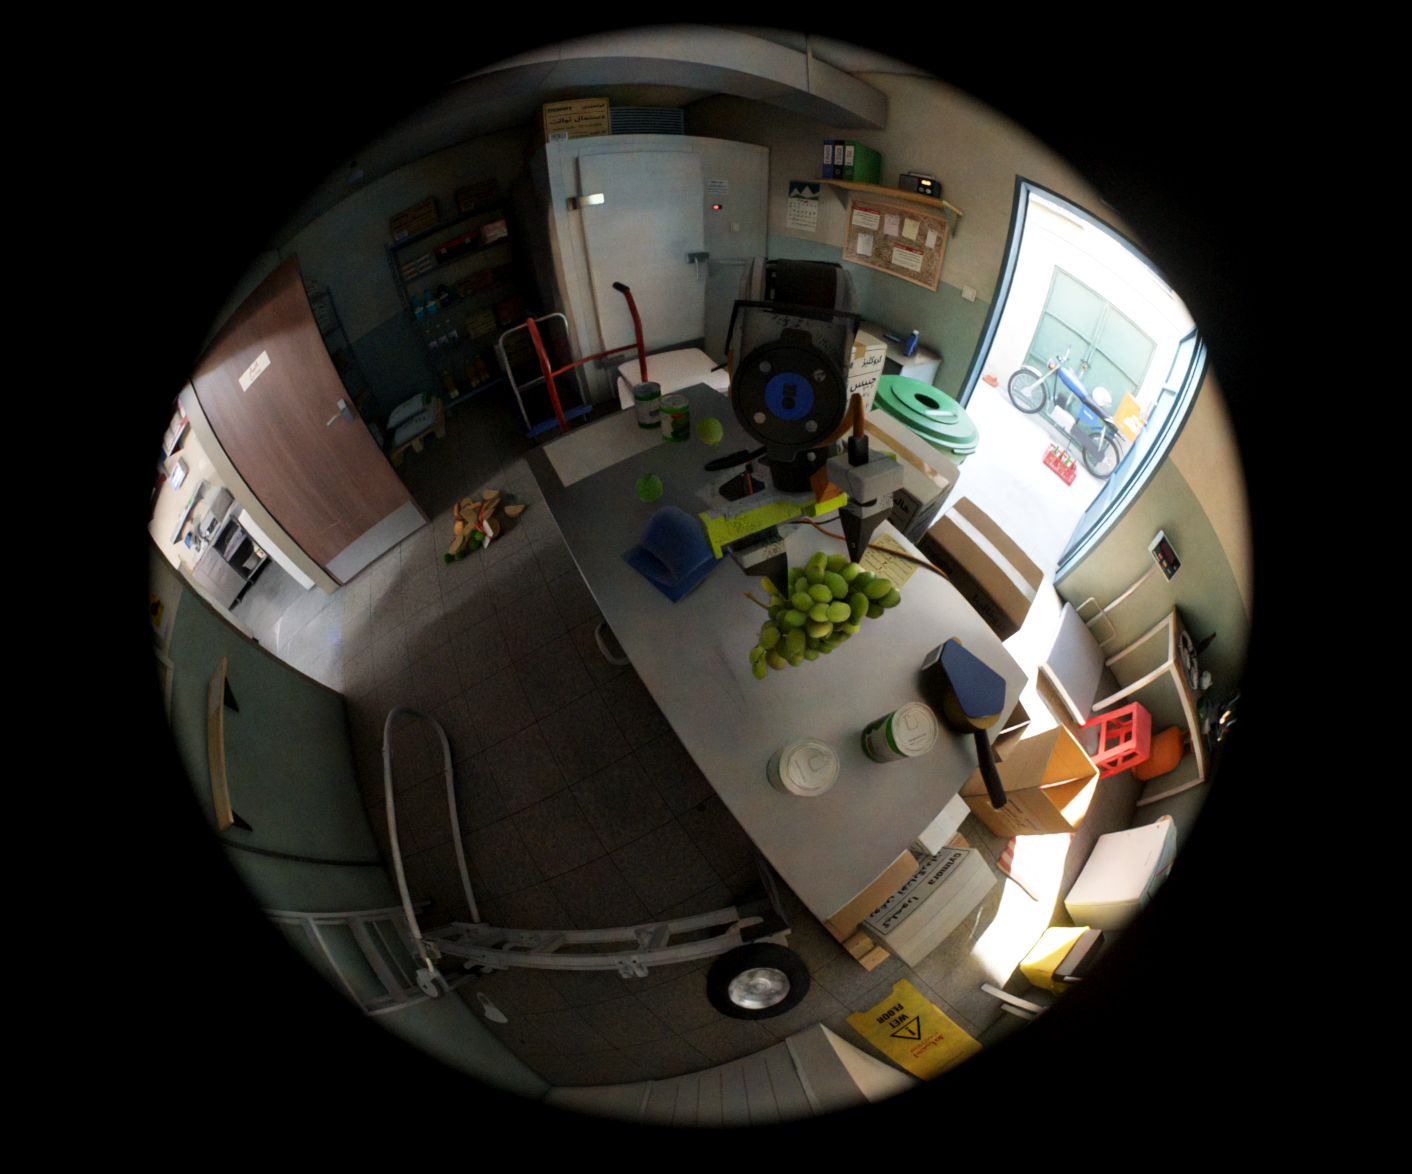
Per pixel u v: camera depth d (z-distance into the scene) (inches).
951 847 27.28
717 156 48.70
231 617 40.25
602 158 38.74
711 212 65.13
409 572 67.48
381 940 16.02
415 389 100.31
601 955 21.49
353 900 18.01
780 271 6.69
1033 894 24.36
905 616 23.04
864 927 24.69
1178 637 20.73
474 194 49.55
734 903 33.26
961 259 40.72
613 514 28.73
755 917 31.45
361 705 49.06
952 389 65.37
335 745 39.05
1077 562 52.15
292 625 58.38
